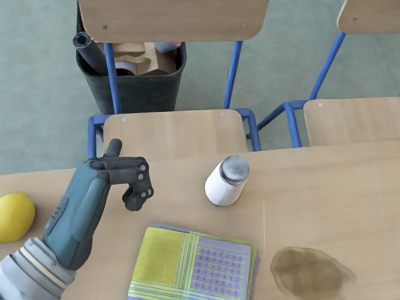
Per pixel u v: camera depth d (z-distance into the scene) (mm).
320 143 968
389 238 577
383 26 830
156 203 552
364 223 581
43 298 319
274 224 562
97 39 733
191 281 505
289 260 544
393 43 1745
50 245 334
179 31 745
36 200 532
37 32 1523
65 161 1335
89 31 715
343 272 547
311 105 1008
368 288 544
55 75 1459
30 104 1401
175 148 912
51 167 1321
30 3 1572
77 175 366
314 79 1609
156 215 545
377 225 582
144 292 491
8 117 1371
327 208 583
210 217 554
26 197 497
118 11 689
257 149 950
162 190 560
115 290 500
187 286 503
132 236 530
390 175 618
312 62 1642
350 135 988
